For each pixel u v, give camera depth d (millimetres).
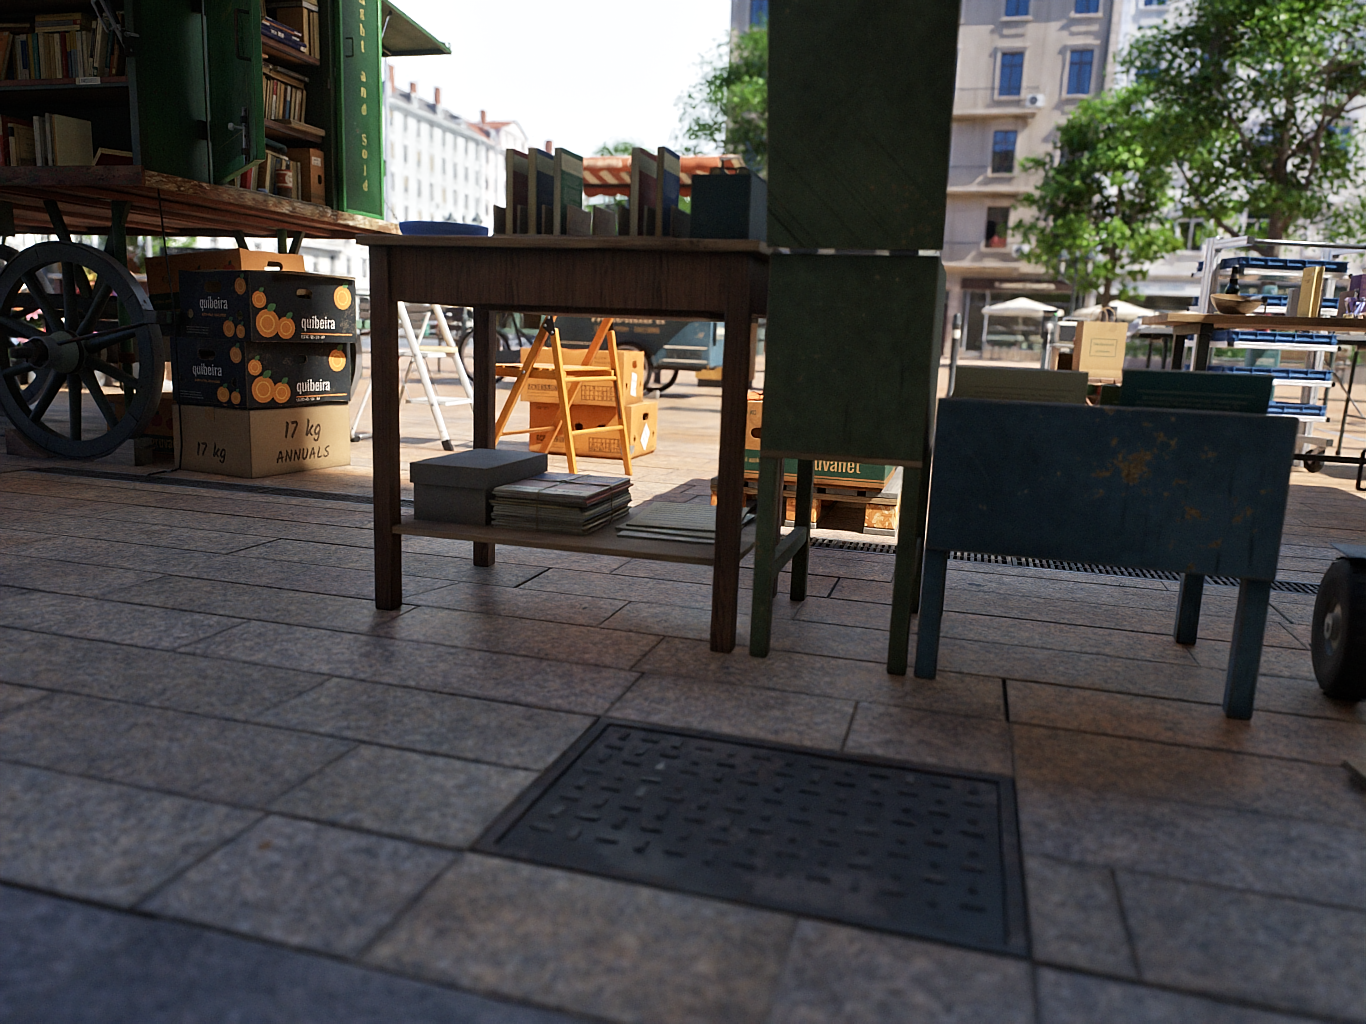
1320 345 5092
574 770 1353
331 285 3827
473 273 1893
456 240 1864
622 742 1452
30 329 3919
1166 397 1610
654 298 1804
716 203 1758
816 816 1250
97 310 3818
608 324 4073
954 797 1318
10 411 3998
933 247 1632
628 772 1352
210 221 4696
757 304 1871
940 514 1701
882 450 1724
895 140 1583
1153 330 5854
